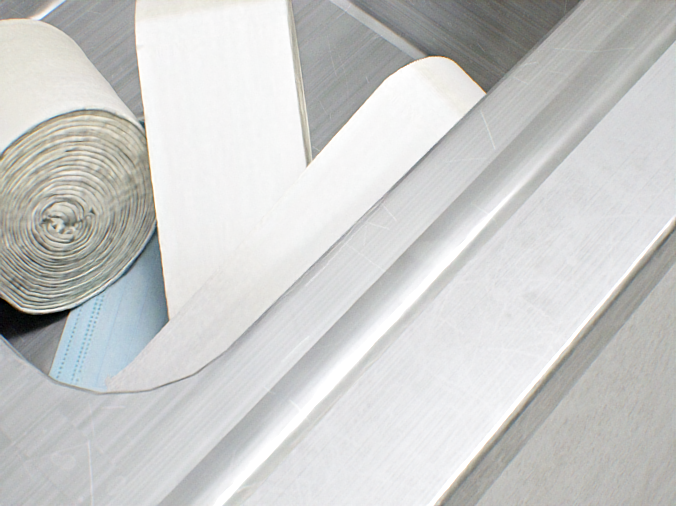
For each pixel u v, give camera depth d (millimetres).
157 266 692
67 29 800
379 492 395
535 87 487
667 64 497
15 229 624
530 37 716
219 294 616
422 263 439
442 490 396
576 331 428
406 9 777
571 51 497
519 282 439
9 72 619
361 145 615
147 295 682
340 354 418
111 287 686
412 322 430
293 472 399
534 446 554
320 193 614
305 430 406
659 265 462
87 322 674
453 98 618
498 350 424
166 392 413
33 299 656
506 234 451
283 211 618
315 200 614
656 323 622
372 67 781
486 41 742
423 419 410
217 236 626
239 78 630
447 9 751
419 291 433
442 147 470
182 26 635
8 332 674
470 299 435
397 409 412
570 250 447
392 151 608
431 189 459
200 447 401
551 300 435
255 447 399
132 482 395
